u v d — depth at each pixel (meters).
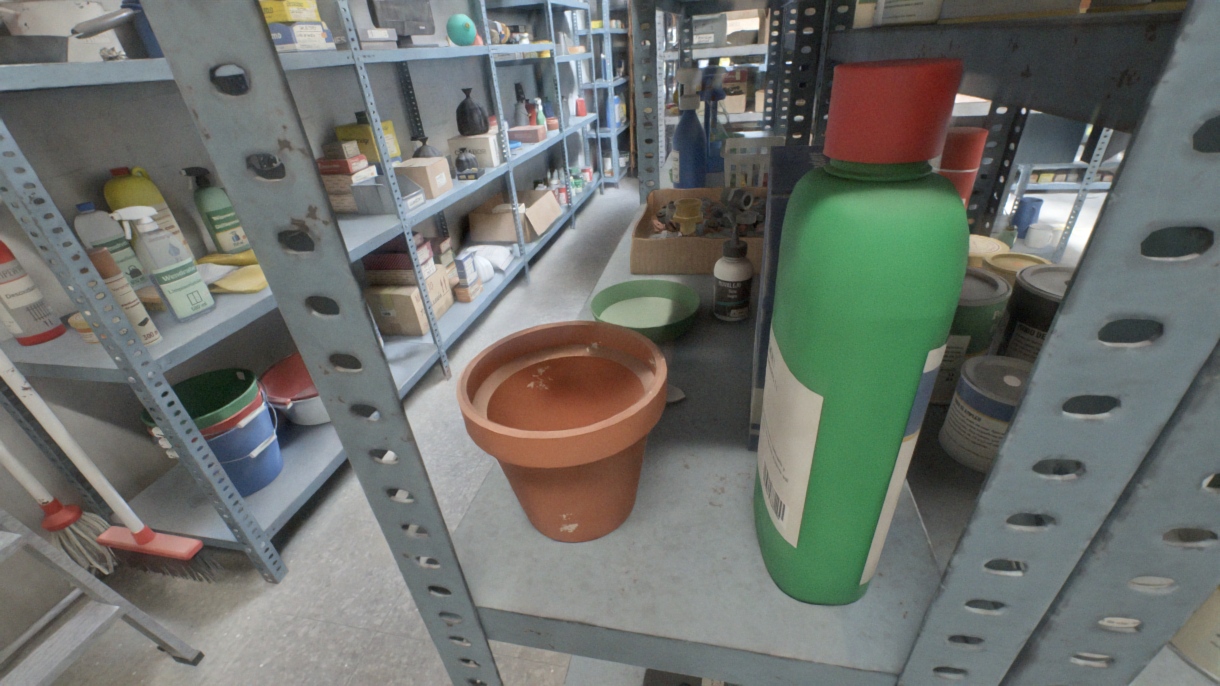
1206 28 0.101
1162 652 0.310
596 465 0.267
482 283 2.587
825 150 0.193
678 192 0.860
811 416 0.211
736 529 0.315
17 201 0.821
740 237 0.627
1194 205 0.117
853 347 0.186
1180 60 0.105
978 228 0.872
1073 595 0.188
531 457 0.248
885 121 0.171
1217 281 0.124
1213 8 0.100
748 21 3.590
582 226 3.870
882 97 0.167
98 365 1.022
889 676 0.241
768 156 0.905
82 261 0.901
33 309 1.107
